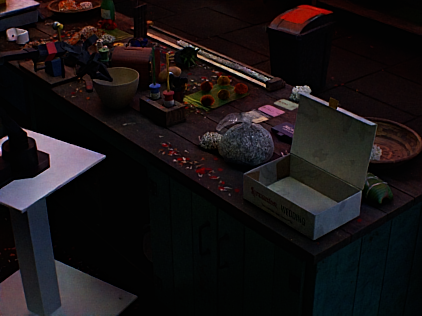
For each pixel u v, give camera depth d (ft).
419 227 7.943
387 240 7.566
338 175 7.256
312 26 14.745
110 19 11.974
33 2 12.087
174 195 8.207
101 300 9.637
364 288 7.632
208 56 10.667
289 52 14.815
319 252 6.671
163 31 11.639
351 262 7.245
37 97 10.668
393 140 8.519
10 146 8.266
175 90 9.158
